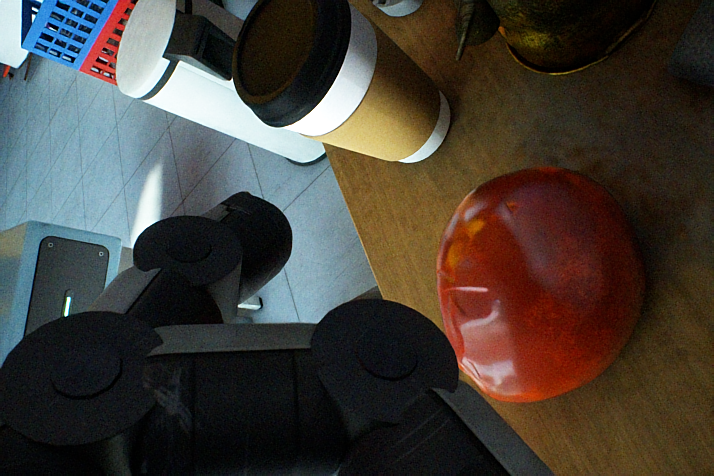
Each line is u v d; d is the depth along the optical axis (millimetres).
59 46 2096
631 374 210
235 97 1406
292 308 1668
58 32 2051
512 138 266
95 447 65
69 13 2009
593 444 214
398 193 311
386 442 73
